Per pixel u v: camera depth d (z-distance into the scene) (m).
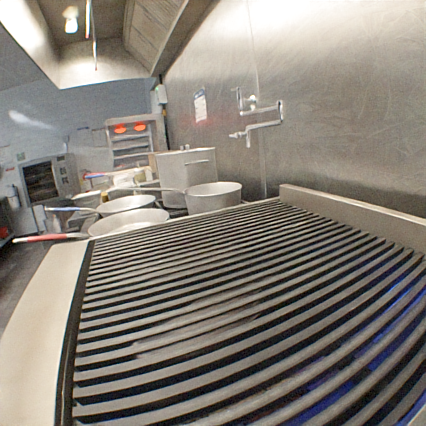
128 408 0.147
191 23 1.244
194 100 1.556
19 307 0.267
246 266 0.357
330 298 0.253
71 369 0.205
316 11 0.495
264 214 0.574
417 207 0.414
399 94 0.386
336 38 0.480
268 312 0.261
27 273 2.395
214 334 0.229
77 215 1.153
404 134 0.406
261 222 0.523
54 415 0.125
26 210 3.395
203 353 0.214
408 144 0.403
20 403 0.125
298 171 0.781
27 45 1.012
